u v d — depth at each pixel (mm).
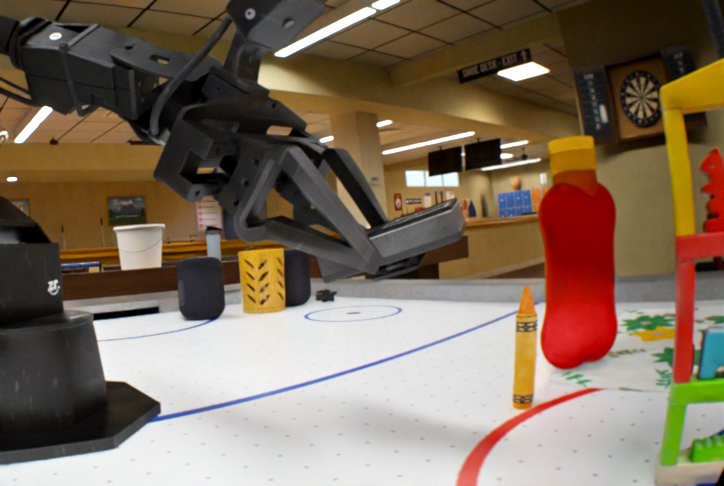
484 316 656
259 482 270
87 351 397
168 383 514
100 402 406
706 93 136
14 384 354
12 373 354
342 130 6137
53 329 372
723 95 129
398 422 330
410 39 4700
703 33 2327
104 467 307
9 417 350
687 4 2413
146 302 1061
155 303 1069
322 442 318
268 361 575
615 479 166
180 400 451
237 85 316
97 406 401
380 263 264
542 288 671
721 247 133
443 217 243
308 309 960
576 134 8368
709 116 2400
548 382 335
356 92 5414
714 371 130
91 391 395
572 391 300
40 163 8755
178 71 343
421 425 316
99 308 1019
